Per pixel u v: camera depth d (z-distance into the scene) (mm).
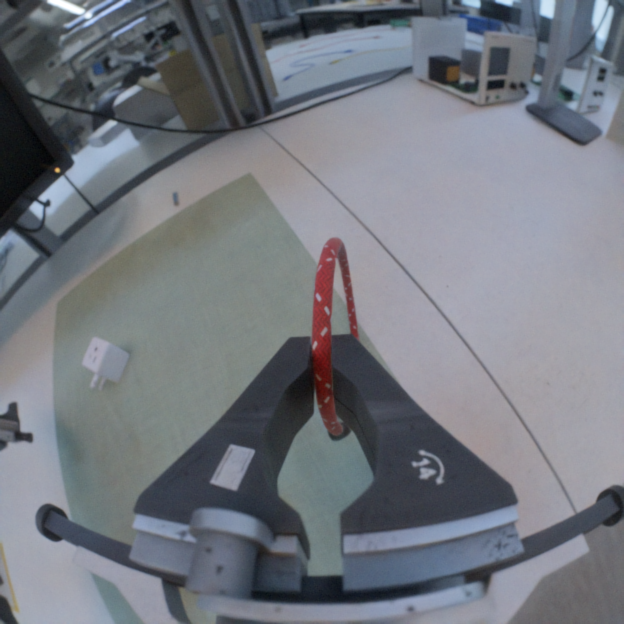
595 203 310
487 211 333
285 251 354
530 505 178
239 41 400
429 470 59
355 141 453
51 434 293
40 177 236
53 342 374
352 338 113
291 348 110
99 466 261
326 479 228
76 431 288
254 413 81
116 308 371
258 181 441
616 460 165
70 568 190
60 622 133
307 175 424
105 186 609
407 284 303
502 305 271
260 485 60
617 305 236
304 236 362
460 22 446
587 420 196
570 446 191
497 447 212
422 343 271
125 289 385
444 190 362
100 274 420
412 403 80
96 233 495
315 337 109
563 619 398
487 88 428
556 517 164
